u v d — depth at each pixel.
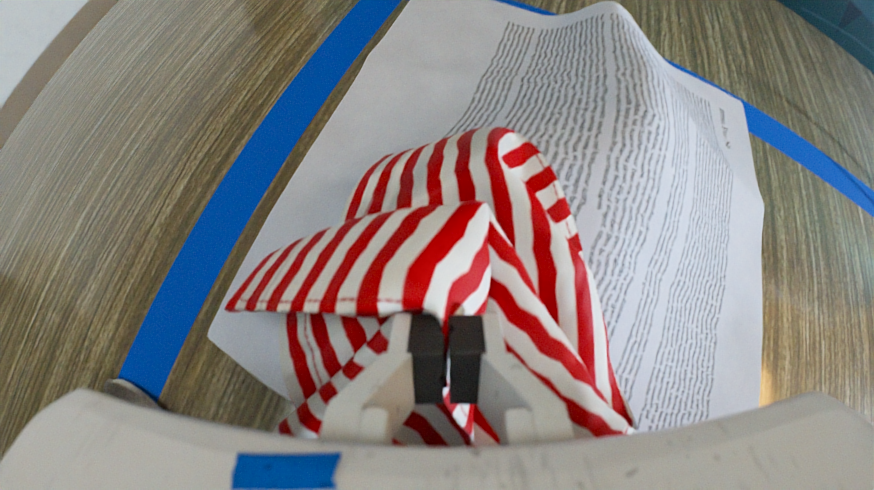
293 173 0.209
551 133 0.160
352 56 0.249
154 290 0.180
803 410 0.051
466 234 0.115
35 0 0.330
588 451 0.054
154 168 0.215
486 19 0.265
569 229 0.140
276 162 0.212
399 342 0.091
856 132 0.243
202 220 0.197
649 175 0.148
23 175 0.221
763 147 0.224
